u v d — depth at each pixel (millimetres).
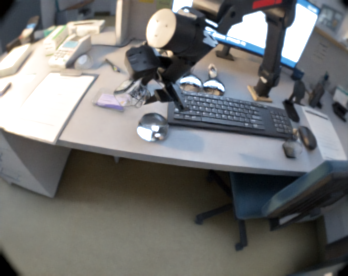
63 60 600
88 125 470
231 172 775
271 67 541
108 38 832
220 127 527
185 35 238
